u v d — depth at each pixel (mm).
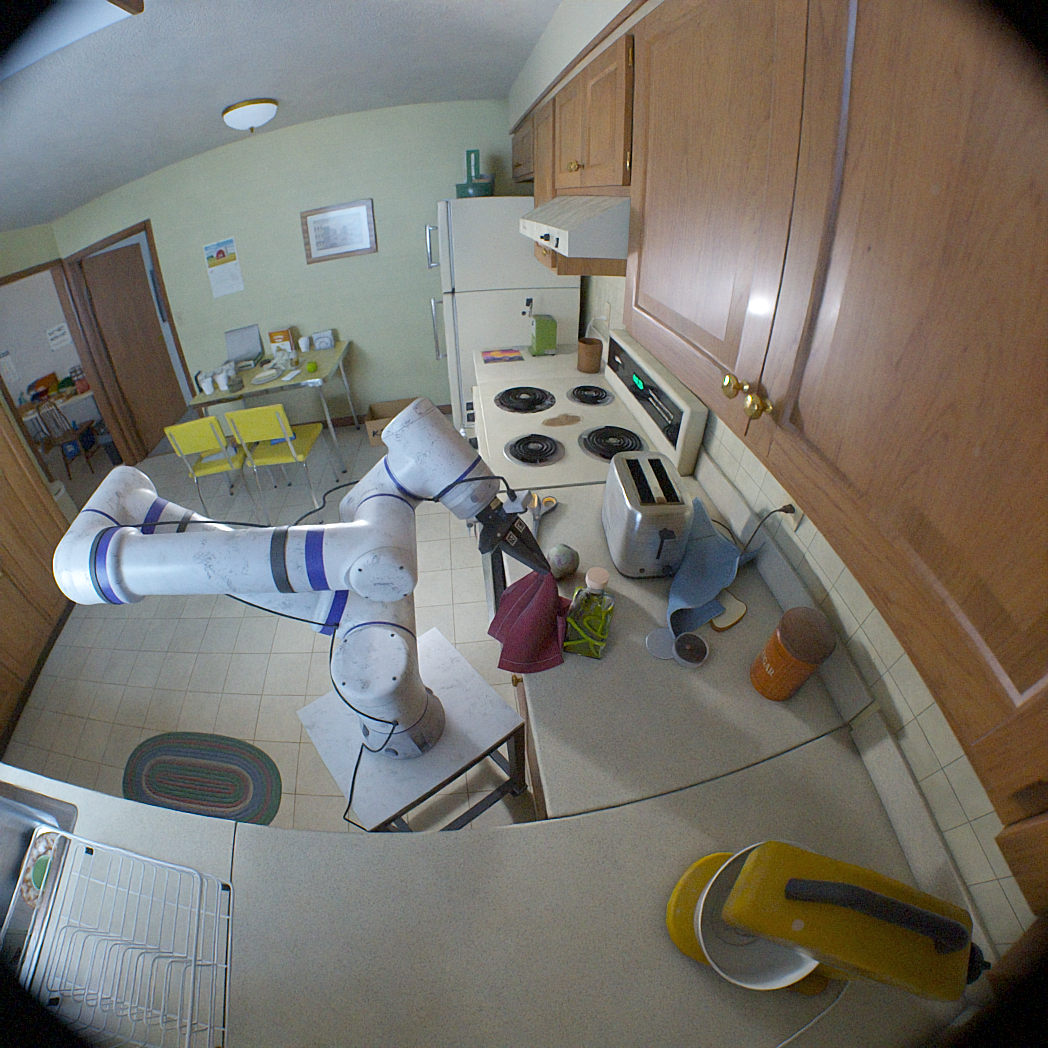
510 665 797
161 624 1857
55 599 1638
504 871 524
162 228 2061
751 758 645
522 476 1301
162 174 1804
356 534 587
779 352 448
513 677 1089
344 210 2370
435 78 1514
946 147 155
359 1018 312
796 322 405
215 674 1676
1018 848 129
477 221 1781
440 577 2208
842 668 688
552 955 413
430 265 1916
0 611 1194
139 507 601
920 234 214
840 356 352
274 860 494
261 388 2376
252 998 300
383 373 3238
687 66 421
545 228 1027
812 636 661
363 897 471
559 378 1857
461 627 1973
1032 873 111
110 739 1289
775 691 714
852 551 368
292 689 1670
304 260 2549
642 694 771
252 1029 261
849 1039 223
